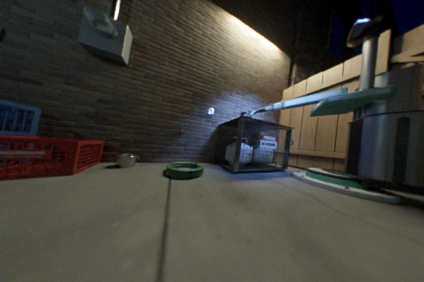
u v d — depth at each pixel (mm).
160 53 957
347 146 758
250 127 1186
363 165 611
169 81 993
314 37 2037
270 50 1535
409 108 534
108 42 733
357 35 642
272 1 1524
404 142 520
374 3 3360
